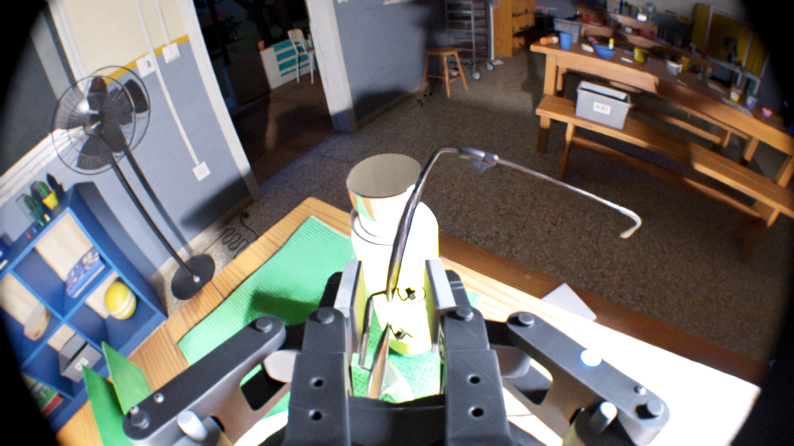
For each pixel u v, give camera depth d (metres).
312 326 0.082
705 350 0.407
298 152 2.308
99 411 0.180
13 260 0.479
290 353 0.079
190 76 1.241
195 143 1.412
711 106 0.924
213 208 1.639
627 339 0.275
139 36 0.913
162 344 0.342
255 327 0.080
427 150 2.069
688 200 1.350
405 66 2.661
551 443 0.214
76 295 0.787
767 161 1.486
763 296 0.709
